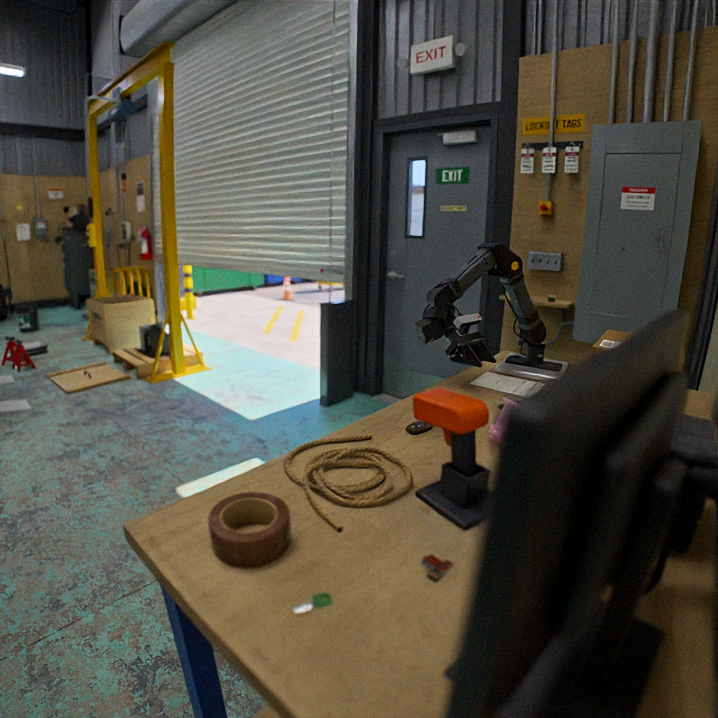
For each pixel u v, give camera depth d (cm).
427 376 326.5
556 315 244.3
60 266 733.5
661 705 34.7
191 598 48.8
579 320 222.5
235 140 413.6
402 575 54.4
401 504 70.2
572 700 35.0
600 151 197.9
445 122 267.8
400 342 338.0
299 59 334.9
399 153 305.7
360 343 354.8
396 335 339.3
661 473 30.9
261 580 52.7
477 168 268.9
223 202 445.1
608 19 199.0
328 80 321.3
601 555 24.3
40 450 244.5
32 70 629.3
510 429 18.0
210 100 431.7
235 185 425.8
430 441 92.5
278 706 37.6
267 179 389.2
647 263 194.1
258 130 386.4
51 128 674.0
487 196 260.0
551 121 220.8
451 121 264.9
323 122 333.1
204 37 418.5
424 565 56.0
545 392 19.3
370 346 348.6
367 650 42.9
